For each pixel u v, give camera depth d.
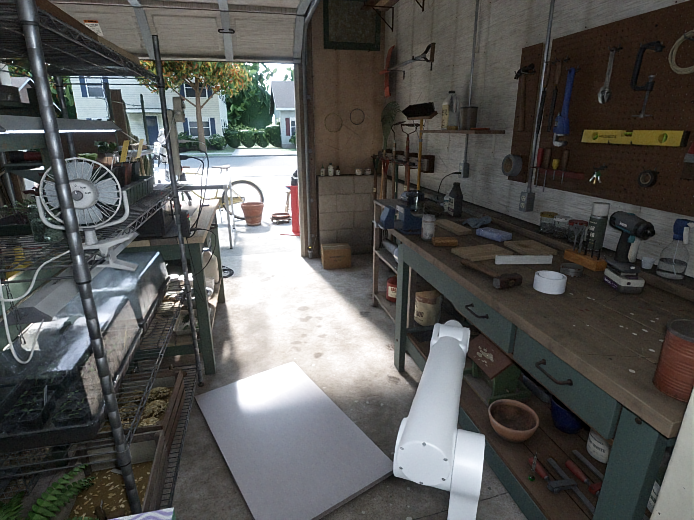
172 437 1.665
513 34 2.171
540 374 1.135
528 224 2.137
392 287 3.092
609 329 1.078
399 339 2.361
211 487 1.637
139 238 2.076
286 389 2.226
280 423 1.966
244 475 1.666
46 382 1.182
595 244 1.661
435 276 1.813
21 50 1.138
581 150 1.754
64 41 1.036
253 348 2.692
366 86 4.259
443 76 2.986
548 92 1.920
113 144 1.606
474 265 1.507
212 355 2.371
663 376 0.813
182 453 1.811
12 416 1.047
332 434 1.894
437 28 3.017
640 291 1.303
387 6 3.828
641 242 1.532
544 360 1.111
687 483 0.630
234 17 3.489
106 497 1.371
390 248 2.923
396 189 3.688
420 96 3.411
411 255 2.079
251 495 1.573
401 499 1.584
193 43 3.651
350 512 1.530
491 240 1.949
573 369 1.010
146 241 2.054
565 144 1.782
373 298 3.305
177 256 2.163
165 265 3.224
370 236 4.684
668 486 0.662
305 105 4.052
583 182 1.757
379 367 2.475
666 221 1.429
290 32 3.706
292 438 1.870
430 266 1.858
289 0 3.254
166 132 1.861
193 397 2.195
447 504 1.560
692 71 1.232
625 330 1.072
